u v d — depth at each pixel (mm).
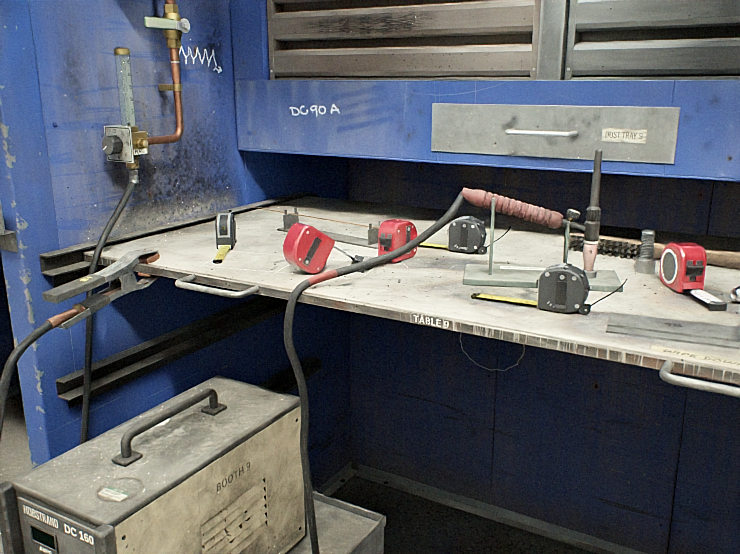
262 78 1542
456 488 2111
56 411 1305
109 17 1293
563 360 1846
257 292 1104
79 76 1256
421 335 2047
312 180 1901
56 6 1202
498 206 1074
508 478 2013
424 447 2134
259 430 1216
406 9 1358
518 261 1218
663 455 1773
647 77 1173
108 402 1410
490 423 2000
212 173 1572
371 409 2202
